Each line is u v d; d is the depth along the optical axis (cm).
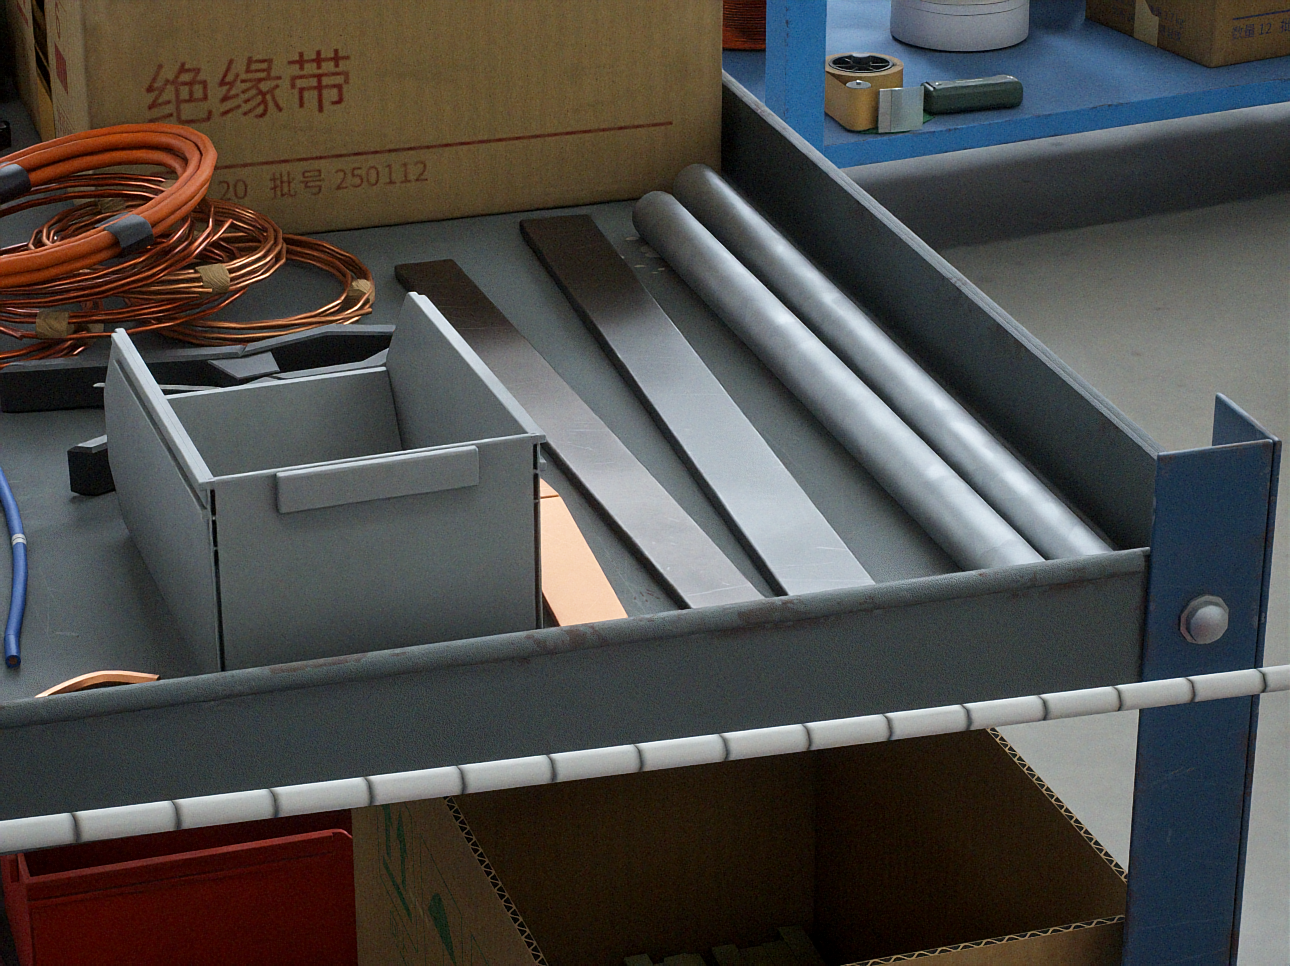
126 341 100.7
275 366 114.4
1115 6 397.9
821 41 349.4
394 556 93.6
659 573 101.5
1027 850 111.2
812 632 91.7
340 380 108.1
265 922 132.3
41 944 129.5
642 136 135.6
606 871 130.4
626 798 129.4
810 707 92.7
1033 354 109.0
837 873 130.9
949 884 118.9
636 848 130.4
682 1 133.8
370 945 125.3
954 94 364.9
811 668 92.1
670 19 133.9
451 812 107.9
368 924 125.1
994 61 386.4
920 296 118.7
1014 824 112.0
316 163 131.5
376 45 130.3
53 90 137.2
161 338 121.8
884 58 368.4
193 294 119.3
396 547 93.5
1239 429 95.6
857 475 109.7
